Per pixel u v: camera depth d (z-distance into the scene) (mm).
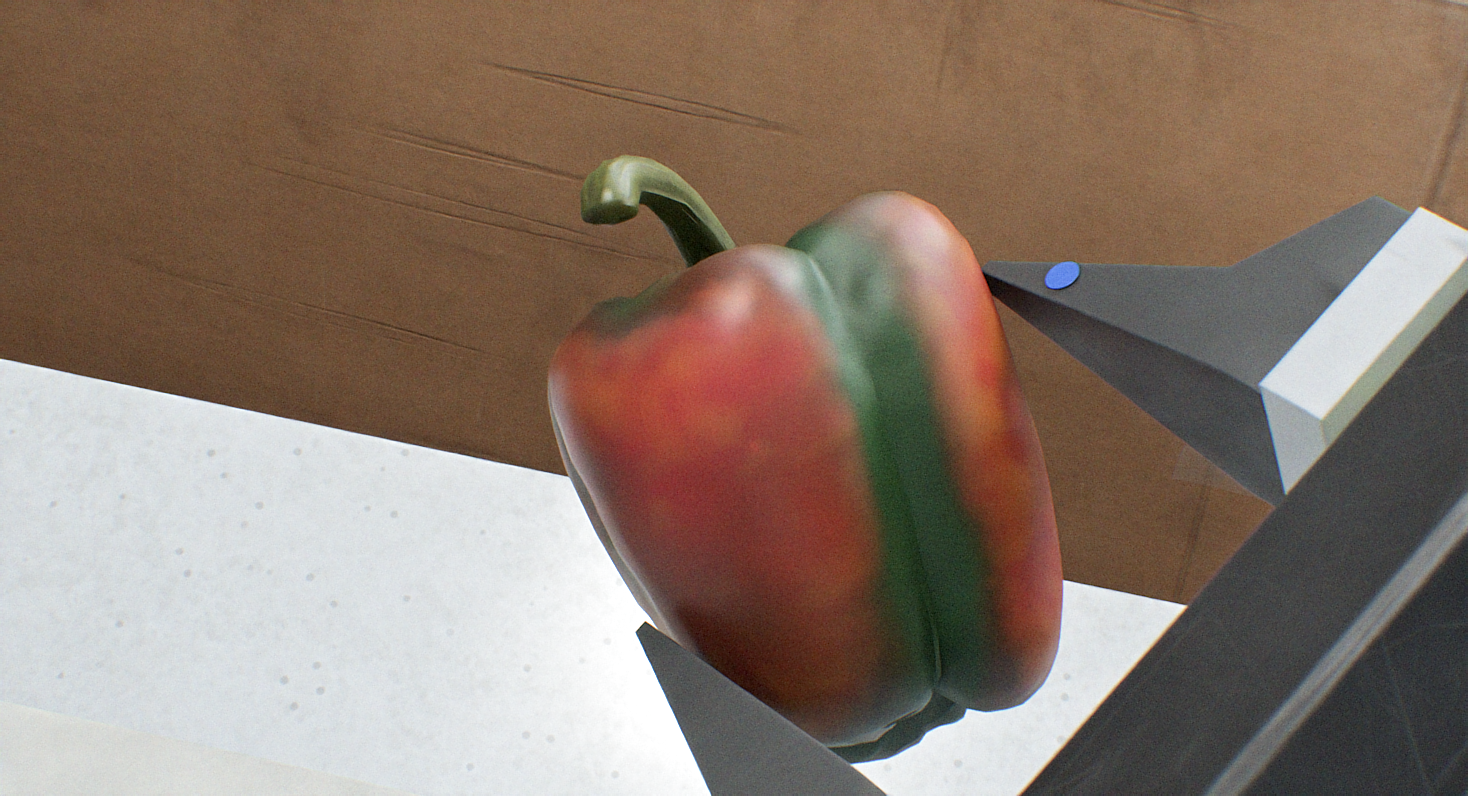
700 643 378
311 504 764
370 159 915
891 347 373
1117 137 820
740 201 881
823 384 366
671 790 725
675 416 364
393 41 882
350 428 995
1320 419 342
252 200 943
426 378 969
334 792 727
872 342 373
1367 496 247
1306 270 359
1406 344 349
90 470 771
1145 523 906
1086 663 737
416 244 932
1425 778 238
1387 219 360
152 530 762
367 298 954
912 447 373
